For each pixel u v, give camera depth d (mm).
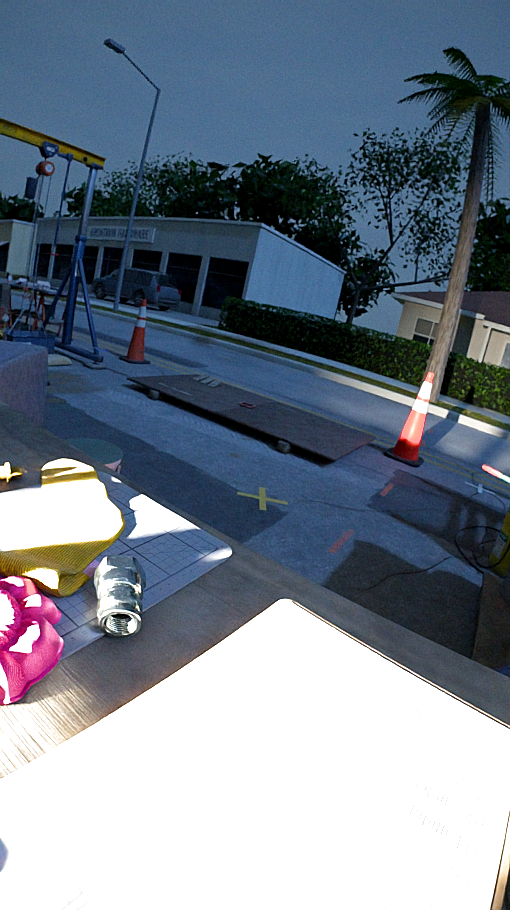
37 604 256
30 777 165
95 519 406
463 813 180
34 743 186
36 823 145
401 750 220
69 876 128
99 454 1858
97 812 158
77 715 210
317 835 165
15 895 115
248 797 181
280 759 206
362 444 3872
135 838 151
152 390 4226
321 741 222
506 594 1759
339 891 140
